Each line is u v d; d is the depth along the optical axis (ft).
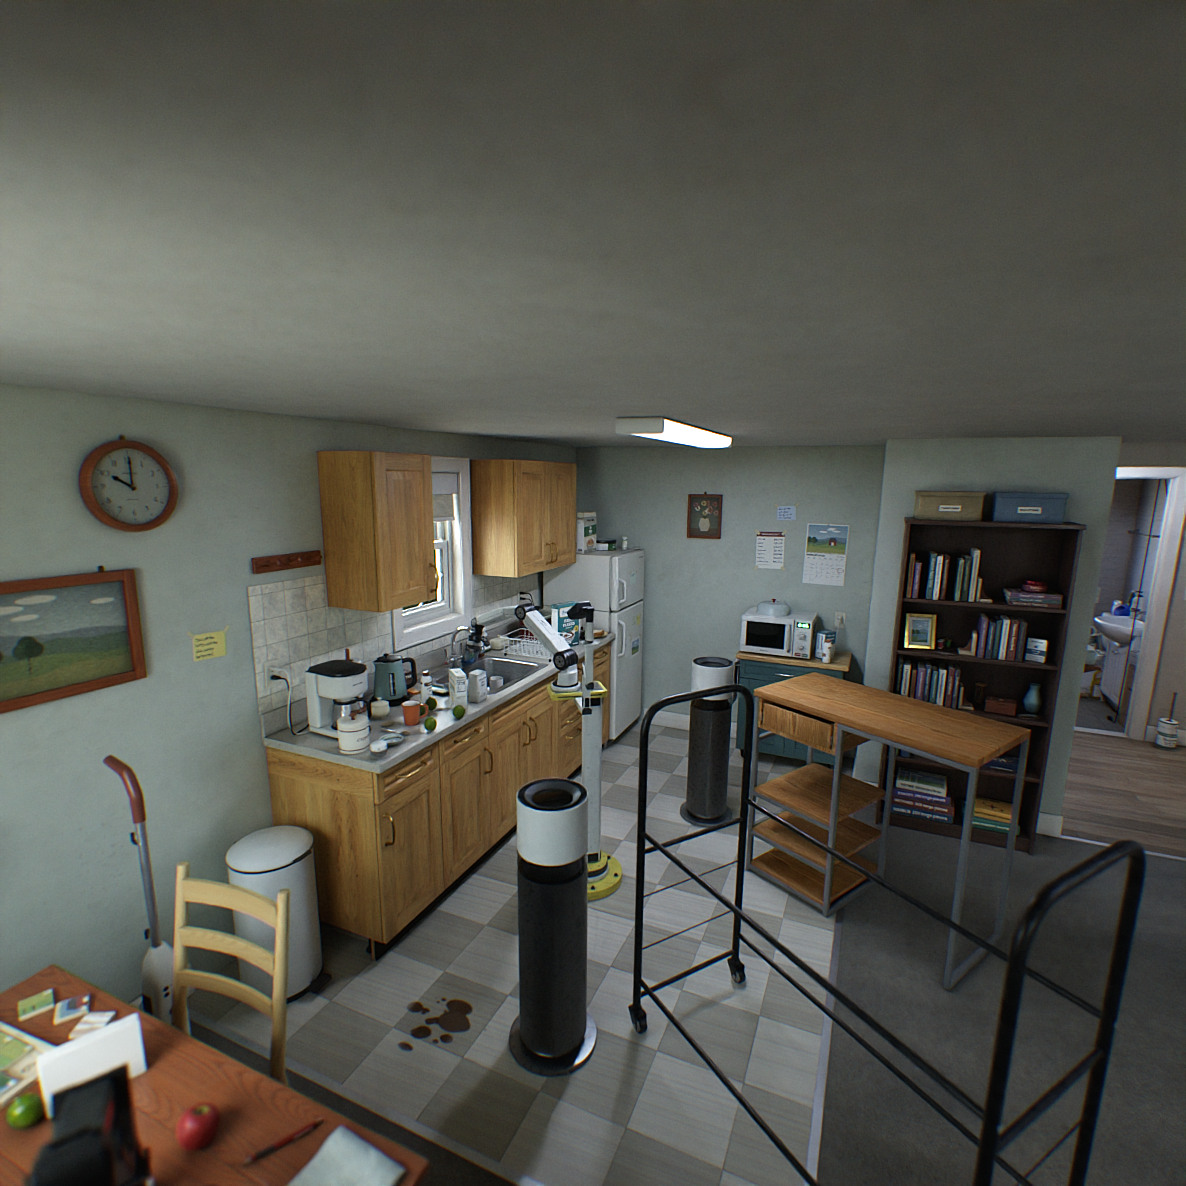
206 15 1.134
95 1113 2.608
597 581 15.165
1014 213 1.924
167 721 7.700
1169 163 1.617
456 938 9.308
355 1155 3.917
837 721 9.320
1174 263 2.346
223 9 1.119
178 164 1.684
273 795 9.090
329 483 9.365
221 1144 4.012
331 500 9.404
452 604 13.044
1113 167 1.640
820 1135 6.557
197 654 7.966
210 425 7.876
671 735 16.812
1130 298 2.794
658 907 10.046
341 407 7.732
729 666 12.001
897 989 8.478
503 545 12.834
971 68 1.254
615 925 9.631
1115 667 18.738
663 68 1.264
